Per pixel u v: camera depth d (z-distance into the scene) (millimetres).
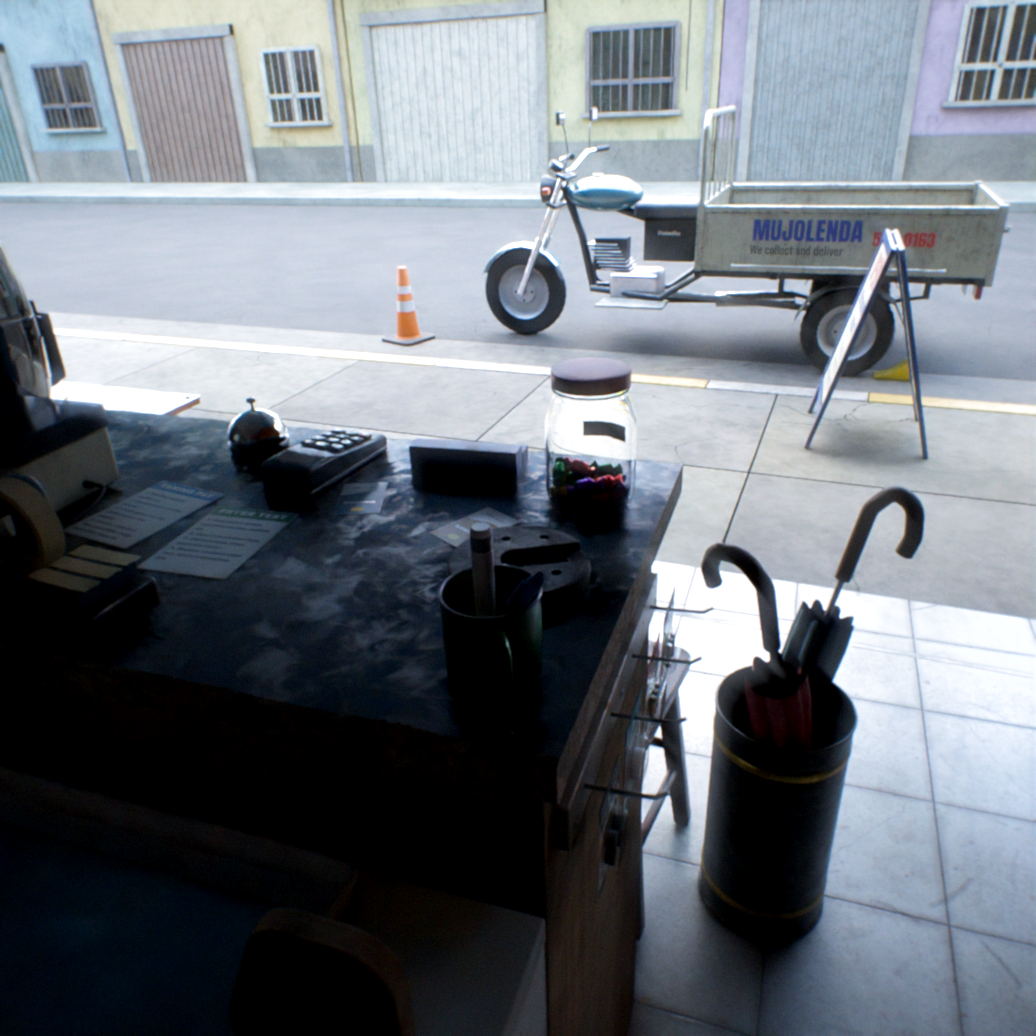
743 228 4275
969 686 2171
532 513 947
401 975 430
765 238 4260
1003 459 3440
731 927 1564
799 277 4459
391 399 4406
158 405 2081
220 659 719
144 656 727
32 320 1181
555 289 5268
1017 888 1628
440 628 749
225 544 905
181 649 734
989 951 1513
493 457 1029
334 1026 454
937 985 1460
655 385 4456
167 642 745
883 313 4260
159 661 720
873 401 4108
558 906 756
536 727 628
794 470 3417
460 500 984
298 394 4537
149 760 804
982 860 1689
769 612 1196
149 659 723
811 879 1490
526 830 676
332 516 958
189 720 756
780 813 1403
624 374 895
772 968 1499
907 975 1479
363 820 738
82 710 804
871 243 4106
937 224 3976
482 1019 579
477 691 654
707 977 1489
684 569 2747
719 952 1531
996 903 1601
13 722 853
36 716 834
